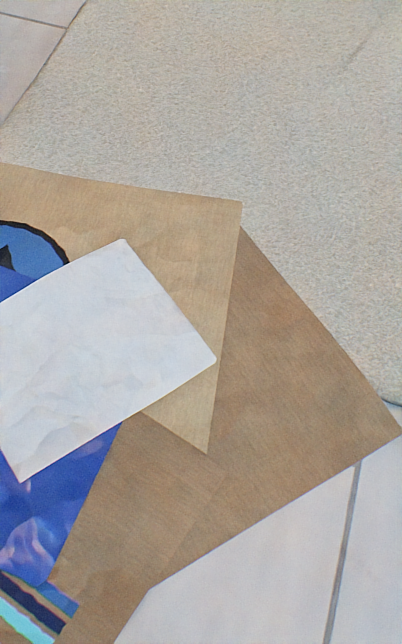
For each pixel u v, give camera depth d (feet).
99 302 2.458
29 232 2.621
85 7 3.305
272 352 2.379
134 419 2.274
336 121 2.973
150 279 2.508
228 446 2.242
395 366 2.366
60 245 2.590
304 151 2.881
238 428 2.272
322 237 2.657
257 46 3.209
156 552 2.064
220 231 2.648
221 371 2.356
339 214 2.716
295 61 3.161
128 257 2.556
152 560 2.052
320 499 2.164
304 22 3.299
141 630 1.965
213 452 2.230
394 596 2.024
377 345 2.407
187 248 2.603
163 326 2.416
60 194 2.730
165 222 2.667
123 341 2.398
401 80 3.111
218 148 2.881
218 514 2.129
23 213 2.670
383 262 2.603
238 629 1.971
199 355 2.367
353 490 2.180
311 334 2.414
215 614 1.990
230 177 2.802
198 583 2.031
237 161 2.846
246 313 2.455
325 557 2.076
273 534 2.107
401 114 3.002
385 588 2.034
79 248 2.583
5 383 2.322
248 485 2.177
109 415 2.269
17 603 1.987
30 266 2.537
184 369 2.350
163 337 2.400
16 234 2.613
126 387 2.323
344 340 2.414
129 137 2.902
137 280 2.505
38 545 2.065
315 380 2.335
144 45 3.196
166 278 2.522
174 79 3.086
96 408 2.282
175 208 2.705
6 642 1.934
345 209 2.729
